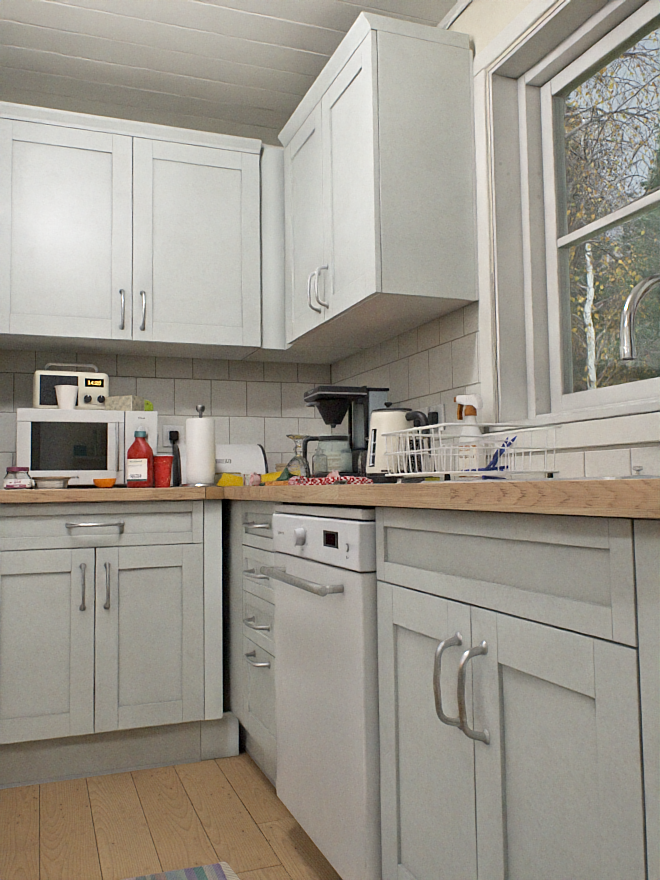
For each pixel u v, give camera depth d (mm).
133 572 2477
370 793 1473
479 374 2254
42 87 2856
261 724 2267
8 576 2348
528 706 1044
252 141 2960
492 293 2197
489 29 2231
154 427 2698
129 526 2482
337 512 1622
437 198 2218
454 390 2389
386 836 1443
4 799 2274
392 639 1427
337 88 2423
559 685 983
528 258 2195
